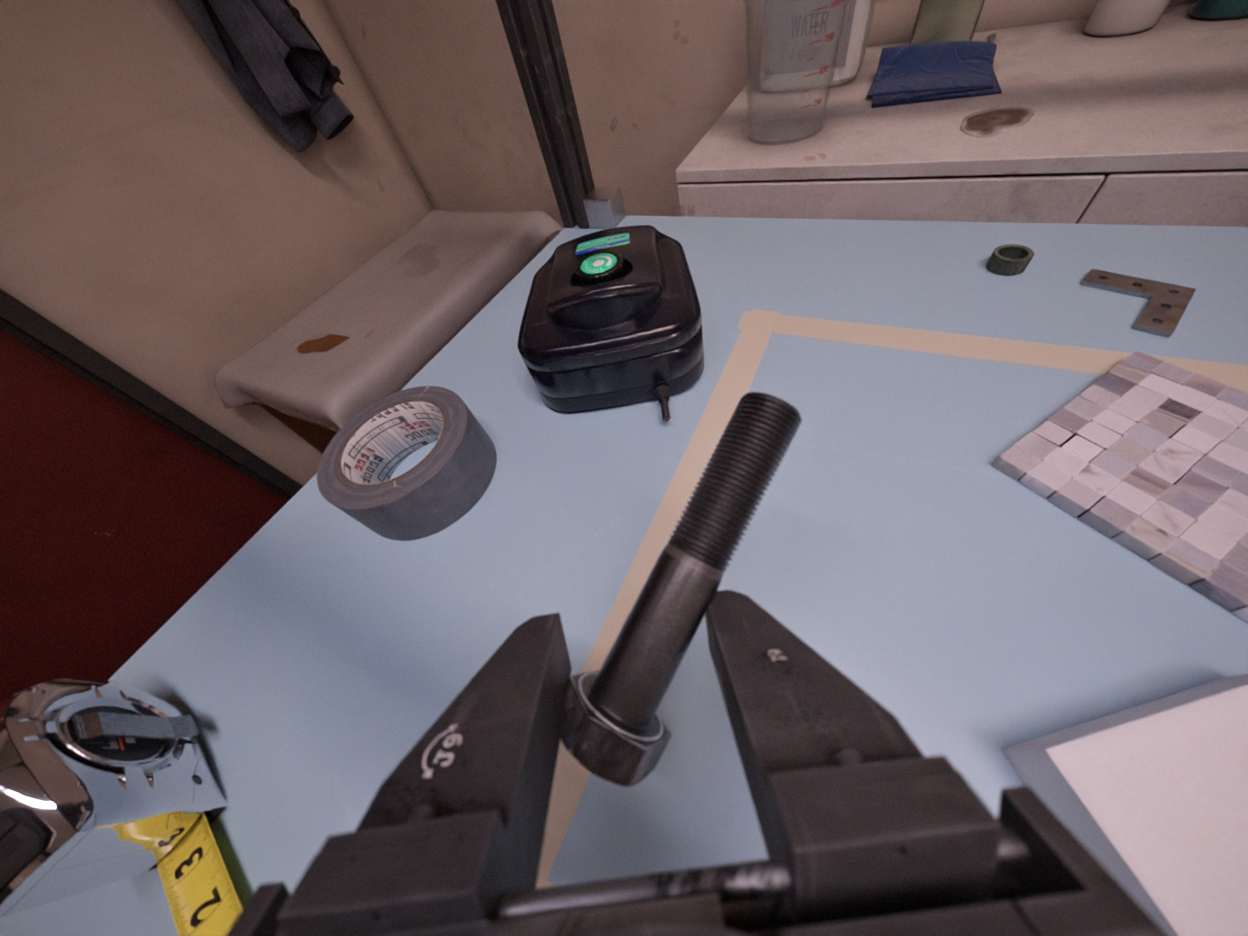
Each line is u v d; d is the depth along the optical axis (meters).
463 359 0.425
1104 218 0.428
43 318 0.808
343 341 0.976
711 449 0.298
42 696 0.195
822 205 0.525
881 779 0.076
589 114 1.022
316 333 1.026
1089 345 0.292
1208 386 0.247
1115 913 0.059
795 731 0.094
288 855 0.201
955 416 0.278
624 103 0.972
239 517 1.266
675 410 0.328
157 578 1.131
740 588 0.237
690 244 0.478
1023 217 0.454
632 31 0.863
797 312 0.371
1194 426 0.234
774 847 0.083
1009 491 0.241
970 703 0.188
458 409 0.303
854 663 0.205
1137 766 0.146
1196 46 0.495
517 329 0.440
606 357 0.297
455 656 0.244
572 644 0.236
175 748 0.221
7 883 0.154
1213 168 0.374
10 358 0.849
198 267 0.989
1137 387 0.255
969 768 0.175
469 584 0.270
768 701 0.102
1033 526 0.227
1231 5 0.513
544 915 0.069
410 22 1.028
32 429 0.893
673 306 0.302
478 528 0.296
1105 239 0.354
